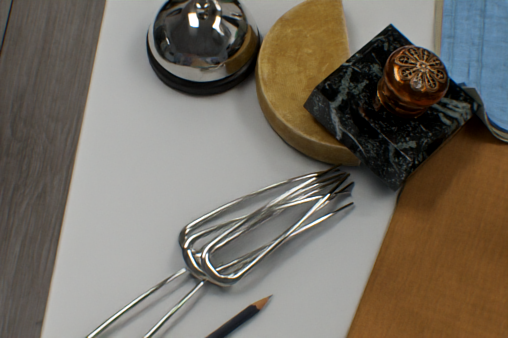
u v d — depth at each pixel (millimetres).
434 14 1134
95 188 1064
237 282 1029
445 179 1062
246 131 1086
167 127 1087
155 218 1052
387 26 1070
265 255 1020
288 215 1054
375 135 1017
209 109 1094
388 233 1042
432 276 1026
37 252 2049
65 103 2161
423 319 1011
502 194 1056
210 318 1017
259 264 1036
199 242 1044
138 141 1082
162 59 1085
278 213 1040
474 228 1044
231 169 1071
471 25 1119
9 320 2002
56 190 2094
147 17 1132
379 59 1047
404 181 1027
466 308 1015
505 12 1124
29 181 2101
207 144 1081
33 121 2147
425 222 1046
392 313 1013
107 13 1134
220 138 1083
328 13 1102
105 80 1106
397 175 1022
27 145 2128
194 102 1097
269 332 1012
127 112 1093
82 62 2194
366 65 1041
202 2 1064
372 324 1010
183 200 1059
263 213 1033
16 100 2163
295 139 1060
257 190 1053
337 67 1078
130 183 1066
